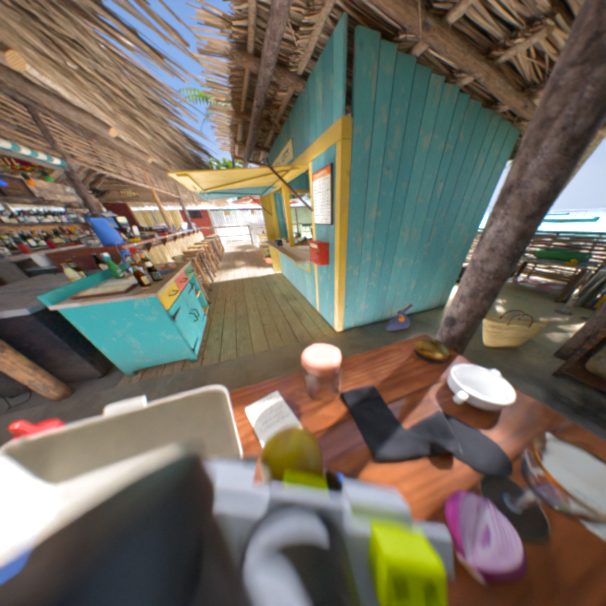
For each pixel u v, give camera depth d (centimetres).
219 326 215.6
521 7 81.8
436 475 29.1
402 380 45.9
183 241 459.4
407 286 197.4
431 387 43.9
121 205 581.0
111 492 5.5
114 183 549.6
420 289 207.4
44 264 186.4
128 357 139.4
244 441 34.3
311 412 39.1
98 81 79.1
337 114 106.0
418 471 29.6
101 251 190.2
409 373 47.9
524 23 84.0
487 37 98.7
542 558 21.9
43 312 116.4
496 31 89.5
